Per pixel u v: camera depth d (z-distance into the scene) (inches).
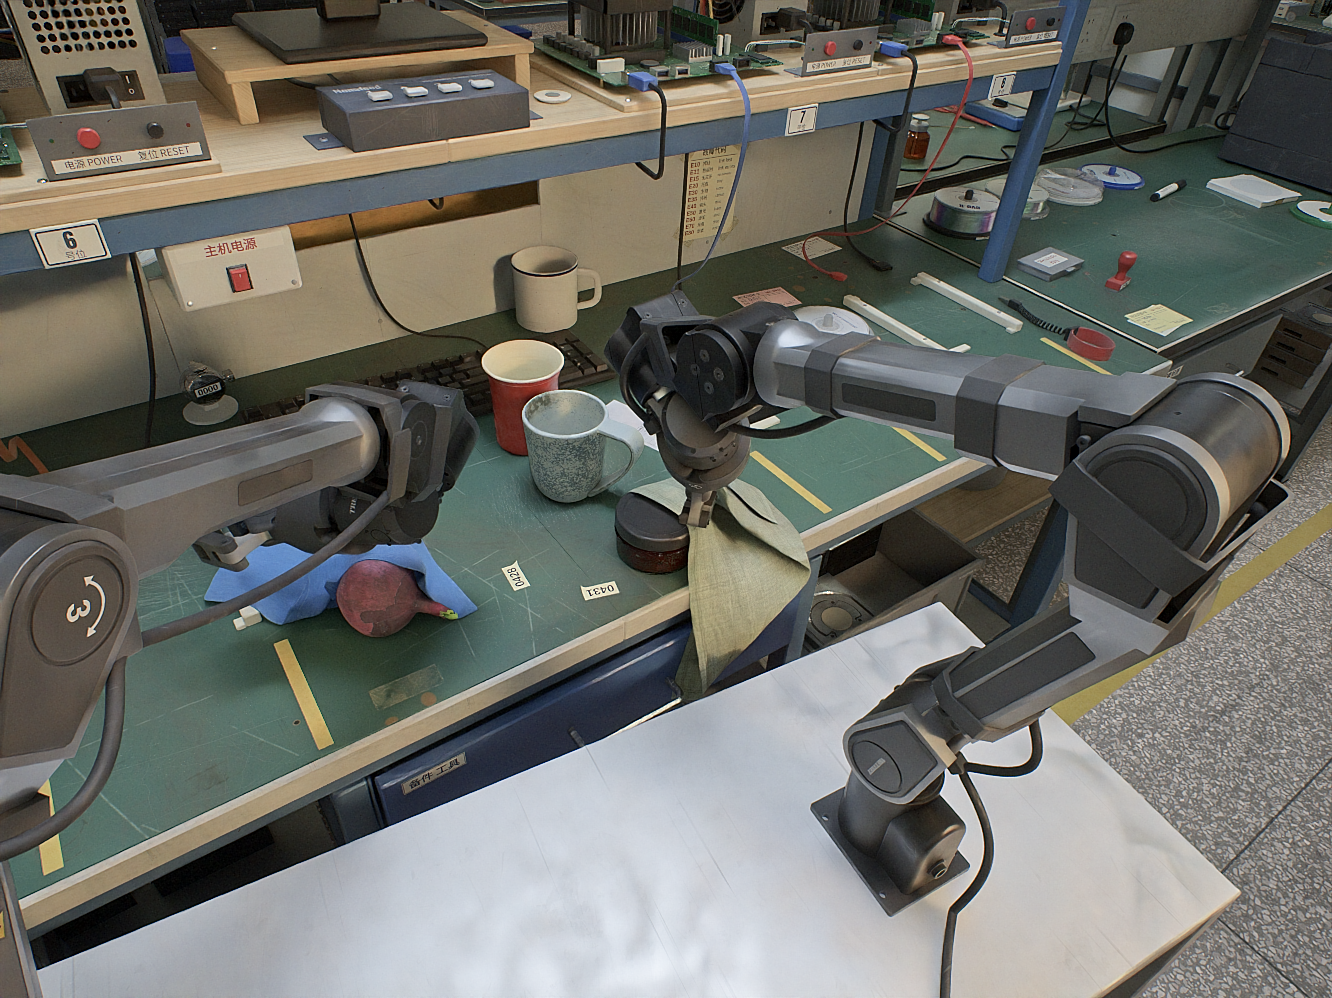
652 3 37.91
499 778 33.44
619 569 34.23
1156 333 52.21
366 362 45.06
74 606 12.57
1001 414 16.78
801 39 43.01
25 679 12.01
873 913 24.97
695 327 24.68
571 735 34.15
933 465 40.67
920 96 43.19
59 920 25.26
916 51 43.96
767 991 23.21
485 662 30.31
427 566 33.57
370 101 29.30
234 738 27.46
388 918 24.16
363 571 29.50
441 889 24.86
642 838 26.37
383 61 32.14
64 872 23.93
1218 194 72.10
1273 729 68.22
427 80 31.62
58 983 22.47
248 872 47.31
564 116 33.59
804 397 20.57
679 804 27.32
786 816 27.19
